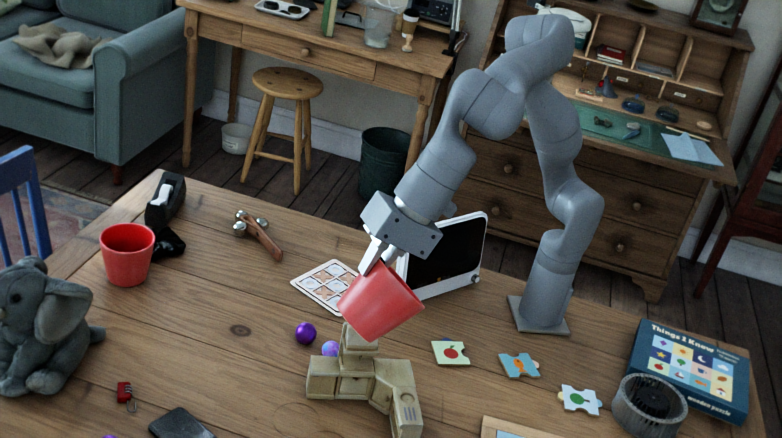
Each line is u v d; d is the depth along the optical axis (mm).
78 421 1302
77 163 3391
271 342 1551
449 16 3223
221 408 1383
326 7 3054
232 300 1636
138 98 3160
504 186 3241
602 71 3190
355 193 3618
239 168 3612
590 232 1634
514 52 1178
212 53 3723
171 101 3452
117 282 1597
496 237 3522
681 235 3141
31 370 1307
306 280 1730
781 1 3108
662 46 3268
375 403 1447
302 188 3567
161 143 3674
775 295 3549
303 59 3139
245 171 3475
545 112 1417
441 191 1087
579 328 1780
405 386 1409
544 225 3275
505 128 1055
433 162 1080
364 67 3089
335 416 1417
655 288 3271
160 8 3451
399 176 3513
